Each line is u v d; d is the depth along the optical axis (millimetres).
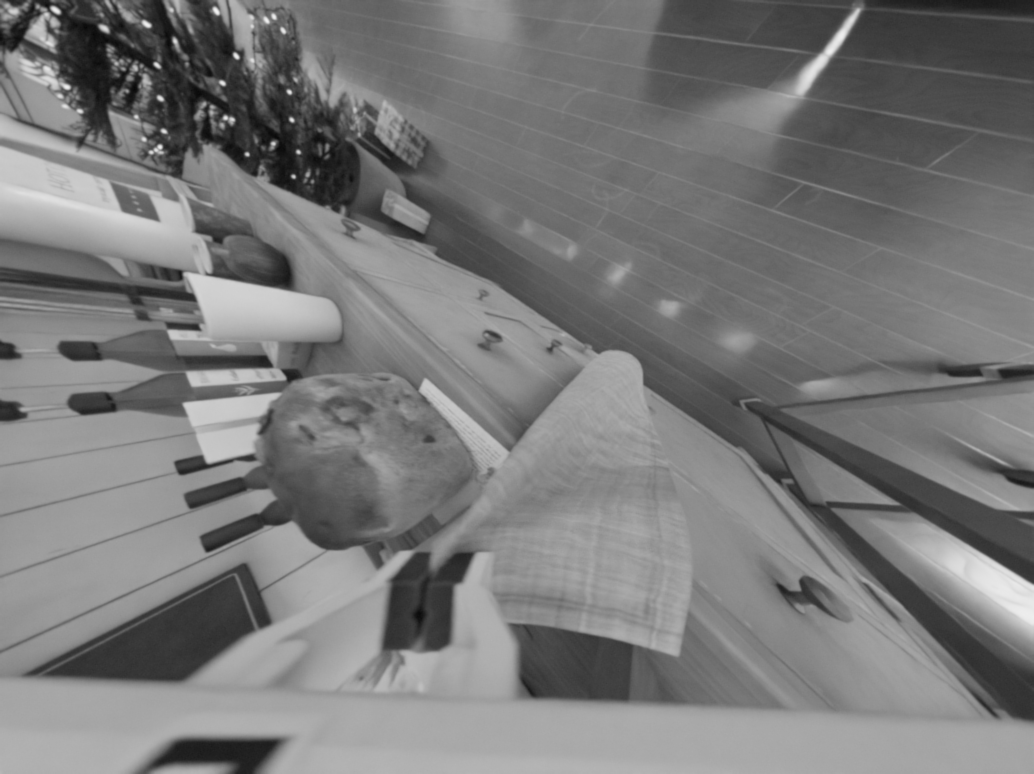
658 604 72
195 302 188
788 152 557
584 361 588
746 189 607
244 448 198
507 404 214
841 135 513
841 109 505
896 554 615
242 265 258
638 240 761
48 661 198
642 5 631
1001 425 491
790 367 640
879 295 535
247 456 310
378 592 54
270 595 282
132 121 1002
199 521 300
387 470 125
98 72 633
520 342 422
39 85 844
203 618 245
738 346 689
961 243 468
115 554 253
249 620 257
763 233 609
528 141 876
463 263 1190
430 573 62
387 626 54
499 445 156
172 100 740
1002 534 170
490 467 163
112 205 296
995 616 553
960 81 432
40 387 327
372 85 1242
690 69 611
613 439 181
